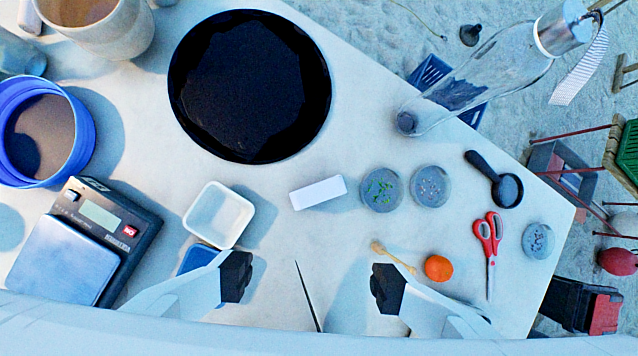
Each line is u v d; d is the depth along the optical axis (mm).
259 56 302
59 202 228
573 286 822
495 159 371
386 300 72
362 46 1115
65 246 220
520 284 379
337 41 324
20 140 245
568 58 1387
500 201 356
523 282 380
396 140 338
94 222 235
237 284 73
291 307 307
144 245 253
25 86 236
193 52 286
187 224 264
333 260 318
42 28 253
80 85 263
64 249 220
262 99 302
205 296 65
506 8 1293
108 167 268
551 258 393
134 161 274
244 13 298
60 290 218
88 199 234
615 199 1458
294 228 309
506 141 1269
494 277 368
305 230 312
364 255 327
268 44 304
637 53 1563
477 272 362
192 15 288
